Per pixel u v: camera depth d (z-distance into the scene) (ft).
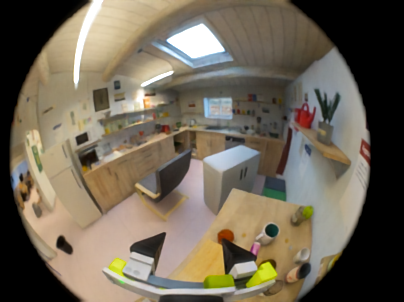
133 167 6.601
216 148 8.913
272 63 3.358
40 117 1.836
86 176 4.147
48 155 2.159
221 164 4.229
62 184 2.879
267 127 7.399
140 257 0.227
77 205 3.550
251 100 6.955
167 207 5.978
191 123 10.285
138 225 4.789
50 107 2.378
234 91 7.887
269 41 1.990
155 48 3.585
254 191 6.257
